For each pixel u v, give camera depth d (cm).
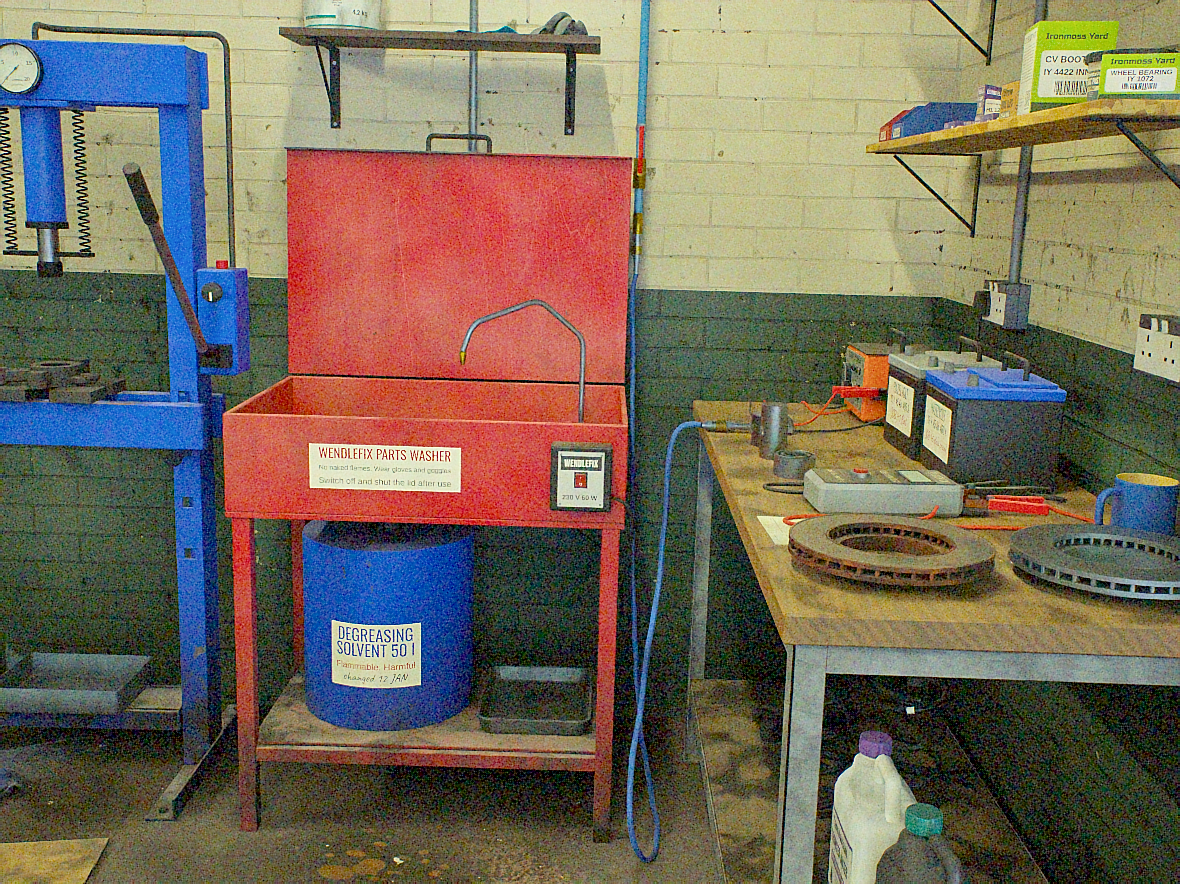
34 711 281.8
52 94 258.4
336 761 258.9
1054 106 182.3
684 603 318.6
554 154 297.0
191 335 270.3
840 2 289.1
